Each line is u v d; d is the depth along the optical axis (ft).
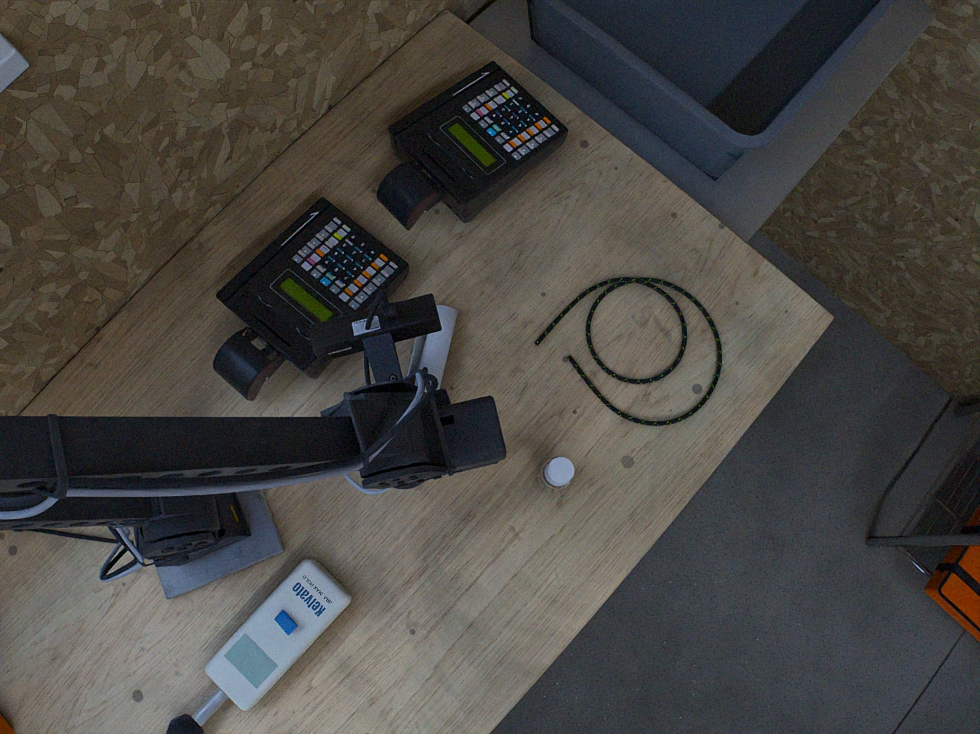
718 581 5.411
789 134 3.116
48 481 1.112
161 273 2.774
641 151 3.077
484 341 2.736
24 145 1.841
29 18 1.580
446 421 2.082
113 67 1.910
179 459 1.293
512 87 2.841
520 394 2.694
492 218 2.849
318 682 2.449
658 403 2.696
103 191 2.232
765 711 5.195
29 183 1.949
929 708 5.202
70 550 2.527
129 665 2.441
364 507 2.590
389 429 1.724
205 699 2.424
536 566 2.556
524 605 2.524
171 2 1.909
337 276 2.626
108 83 1.937
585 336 2.749
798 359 2.746
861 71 3.208
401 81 2.984
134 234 2.515
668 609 5.359
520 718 5.162
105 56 1.859
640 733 5.150
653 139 3.092
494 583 2.540
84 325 2.634
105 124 2.038
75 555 2.523
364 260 2.653
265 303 2.556
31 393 2.634
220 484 1.290
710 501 5.547
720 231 2.859
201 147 2.482
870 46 3.244
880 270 5.287
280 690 2.439
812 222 5.464
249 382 2.456
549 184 2.888
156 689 2.426
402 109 2.953
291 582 2.430
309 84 2.726
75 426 1.149
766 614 5.359
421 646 2.486
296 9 2.352
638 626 5.327
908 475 5.618
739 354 2.745
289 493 2.595
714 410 2.695
